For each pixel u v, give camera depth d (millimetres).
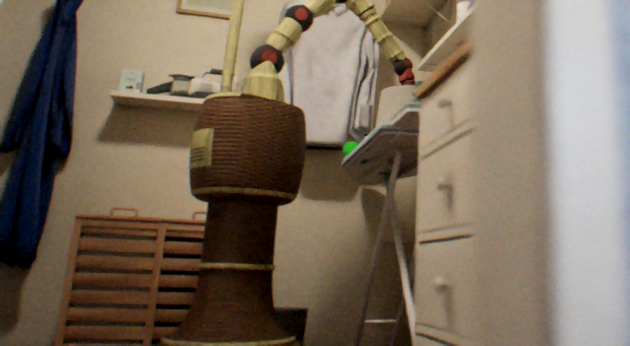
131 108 2815
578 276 431
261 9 3186
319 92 2981
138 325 2240
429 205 1500
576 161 459
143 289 2282
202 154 2099
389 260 3044
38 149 2488
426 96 1668
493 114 560
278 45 2409
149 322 2238
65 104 2596
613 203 459
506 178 516
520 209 483
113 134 2754
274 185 2139
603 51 498
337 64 3085
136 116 2809
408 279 2177
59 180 2617
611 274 441
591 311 427
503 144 530
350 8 2649
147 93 2760
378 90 3288
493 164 546
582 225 445
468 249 1218
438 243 1400
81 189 2639
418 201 1595
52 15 2709
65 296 2161
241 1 2574
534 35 498
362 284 2962
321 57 3055
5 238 2354
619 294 439
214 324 1941
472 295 555
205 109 2180
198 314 1976
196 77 2966
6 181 2538
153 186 2753
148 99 2715
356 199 3075
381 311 2956
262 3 3197
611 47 518
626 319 436
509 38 546
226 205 2099
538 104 477
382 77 3318
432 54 2678
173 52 2960
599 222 450
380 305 2963
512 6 549
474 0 649
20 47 2711
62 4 2719
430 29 3395
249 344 1910
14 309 2412
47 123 2609
